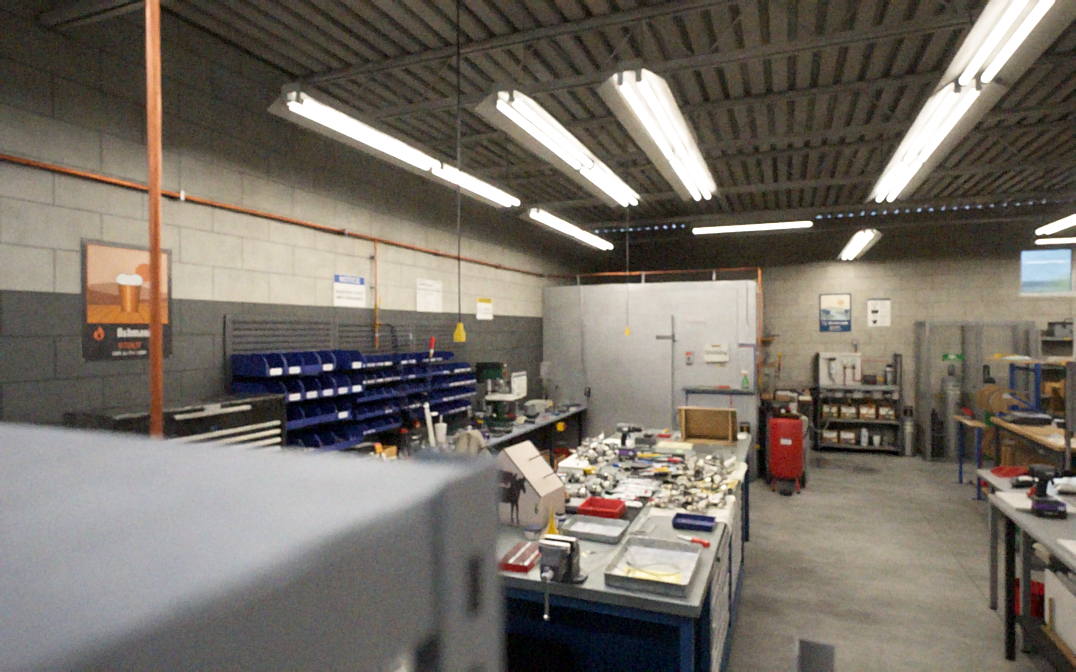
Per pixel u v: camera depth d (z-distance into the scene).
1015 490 3.424
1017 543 3.666
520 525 2.762
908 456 8.486
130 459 0.227
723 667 3.031
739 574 4.180
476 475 0.198
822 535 5.251
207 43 3.459
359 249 4.689
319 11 3.257
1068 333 7.827
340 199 4.490
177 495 0.177
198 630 0.107
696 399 7.471
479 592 0.199
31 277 2.650
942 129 3.184
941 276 8.649
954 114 2.959
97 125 2.905
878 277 8.943
